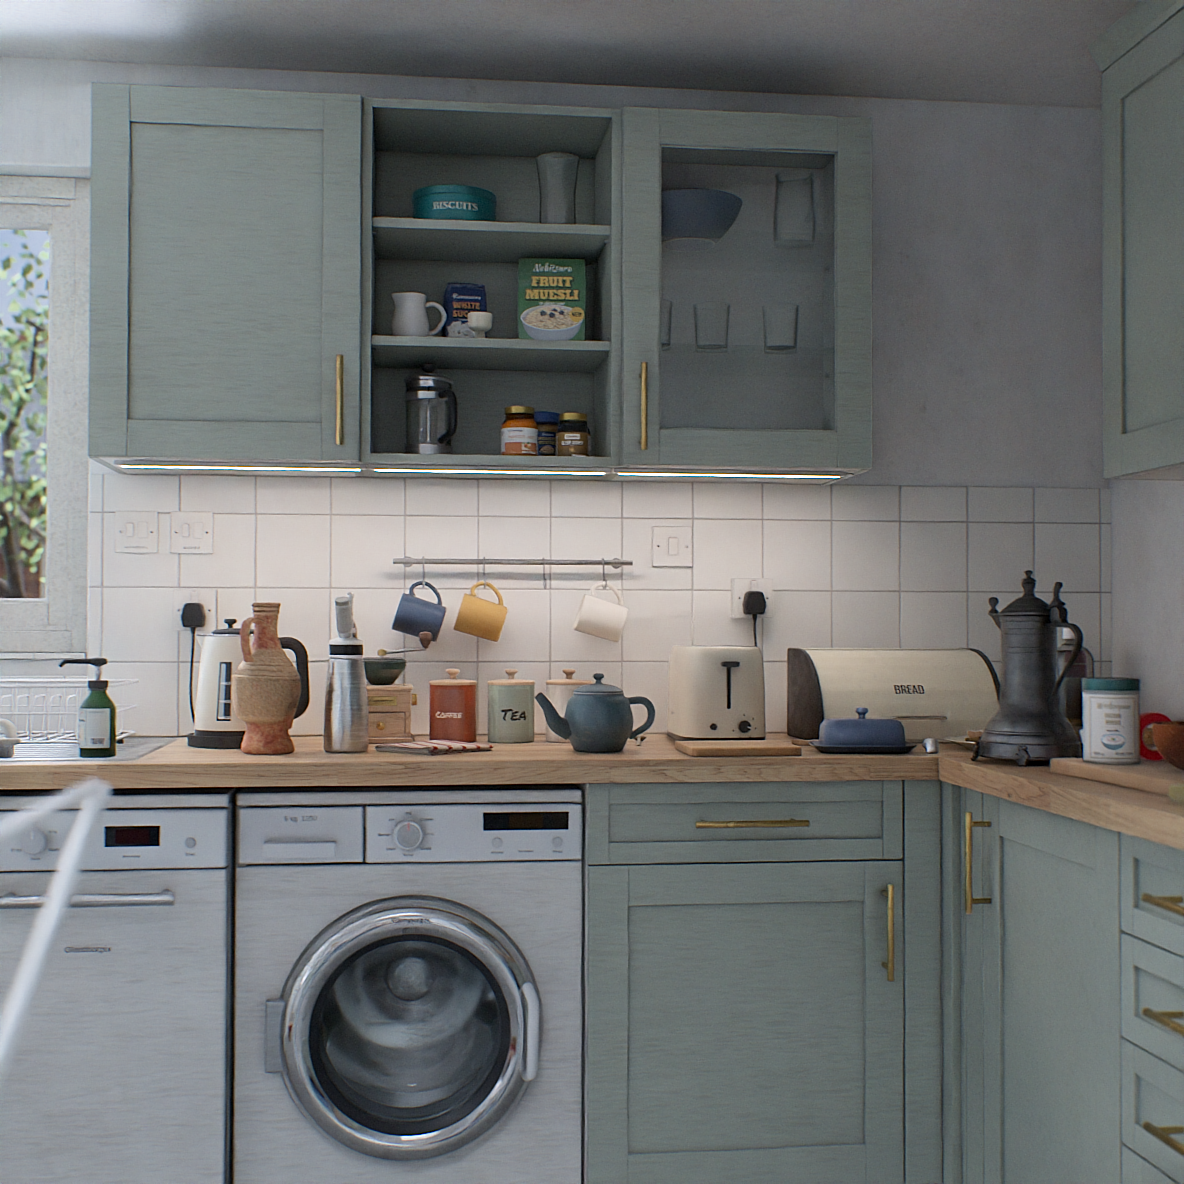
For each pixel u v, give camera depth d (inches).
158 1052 99.70
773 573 129.06
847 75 126.07
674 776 103.24
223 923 100.41
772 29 116.41
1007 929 97.85
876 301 131.03
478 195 118.18
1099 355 133.45
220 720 111.48
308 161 113.43
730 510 128.71
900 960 106.55
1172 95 97.06
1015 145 132.90
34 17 114.43
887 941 104.96
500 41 118.92
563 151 125.23
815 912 106.19
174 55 121.98
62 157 122.79
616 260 116.65
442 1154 101.85
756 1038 105.48
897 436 131.00
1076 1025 87.70
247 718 105.84
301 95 113.16
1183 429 94.87
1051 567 132.15
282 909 102.50
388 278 125.11
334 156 113.36
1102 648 132.57
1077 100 131.92
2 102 122.30
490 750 109.72
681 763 103.32
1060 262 133.18
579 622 123.04
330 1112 100.85
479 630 122.10
